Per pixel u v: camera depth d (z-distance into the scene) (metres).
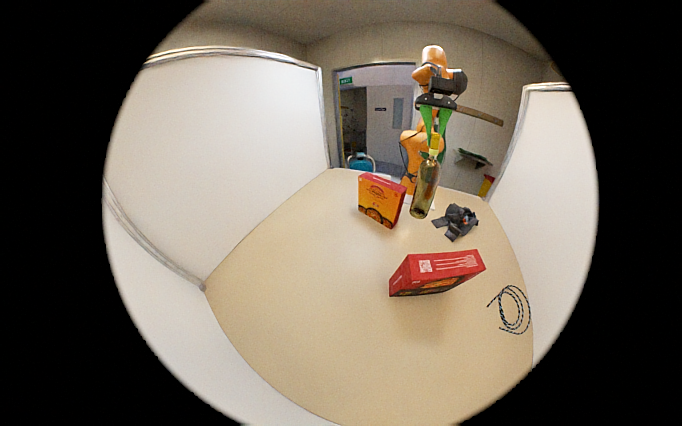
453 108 0.231
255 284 0.341
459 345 0.142
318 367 0.154
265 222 0.614
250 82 0.316
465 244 0.430
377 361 0.168
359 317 0.280
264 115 0.463
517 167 0.349
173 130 0.129
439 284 0.218
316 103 0.761
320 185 0.908
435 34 0.432
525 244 0.243
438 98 0.235
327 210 0.681
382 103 2.083
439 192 0.777
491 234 0.434
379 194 0.500
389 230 0.550
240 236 0.496
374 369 0.149
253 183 0.529
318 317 0.279
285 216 0.652
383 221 0.563
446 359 0.123
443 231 0.510
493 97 0.565
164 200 0.149
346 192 0.815
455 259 0.207
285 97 0.523
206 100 0.195
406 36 0.579
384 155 2.796
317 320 0.271
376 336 0.229
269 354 0.159
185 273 0.197
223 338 0.136
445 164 1.352
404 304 0.297
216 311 0.209
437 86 0.183
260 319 0.244
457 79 0.209
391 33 0.606
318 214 0.658
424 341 0.190
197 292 0.208
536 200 0.213
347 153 4.572
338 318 0.279
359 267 0.419
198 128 0.215
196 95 0.150
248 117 0.393
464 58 0.478
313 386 0.103
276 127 0.556
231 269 0.370
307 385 0.103
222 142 0.328
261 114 0.446
